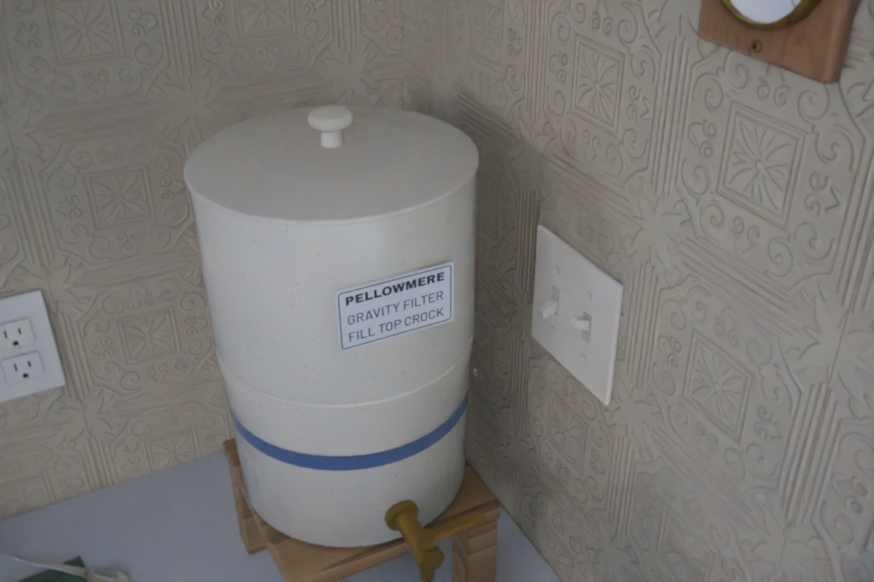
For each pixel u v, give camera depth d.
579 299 0.735
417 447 0.726
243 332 0.666
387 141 0.687
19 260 0.859
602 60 0.640
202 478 1.032
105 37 0.802
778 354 0.554
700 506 0.665
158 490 1.016
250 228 0.610
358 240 0.606
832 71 0.458
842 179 0.480
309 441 0.701
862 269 0.482
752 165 0.535
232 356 0.693
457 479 0.805
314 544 0.774
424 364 0.685
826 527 0.554
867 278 0.481
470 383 0.991
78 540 0.954
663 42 0.579
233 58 0.862
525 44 0.725
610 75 0.636
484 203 0.857
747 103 0.527
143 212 0.893
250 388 0.696
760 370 0.572
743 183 0.546
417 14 0.886
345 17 0.893
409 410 0.701
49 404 0.944
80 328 0.920
